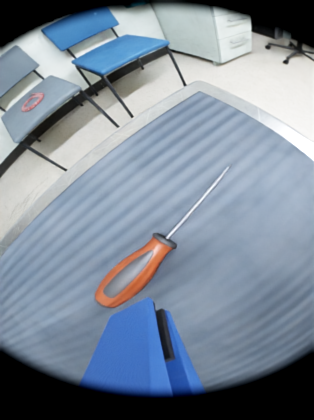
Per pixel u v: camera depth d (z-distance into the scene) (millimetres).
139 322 52
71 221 173
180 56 1306
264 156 149
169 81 1233
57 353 141
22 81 887
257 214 140
